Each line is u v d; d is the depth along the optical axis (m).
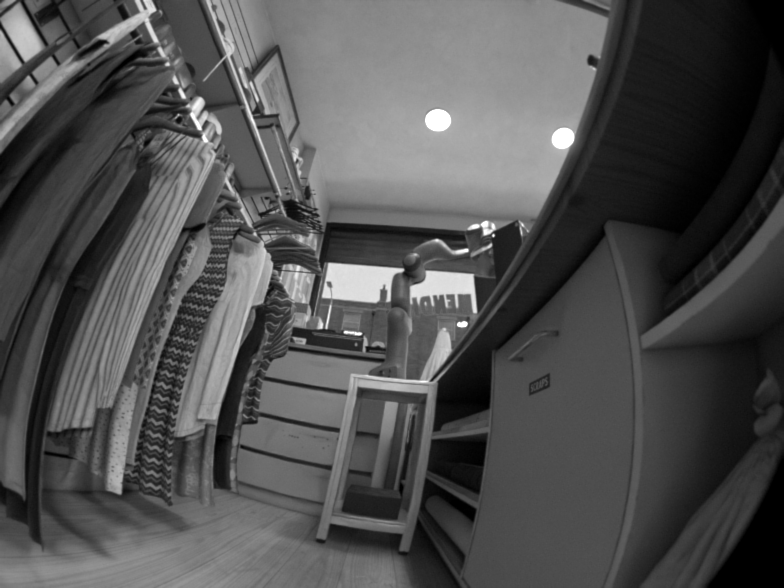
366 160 2.923
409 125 2.467
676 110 0.150
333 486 1.122
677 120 0.157
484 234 1.519
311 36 1.970
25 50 0.510
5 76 0.481
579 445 0.307
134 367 0.525
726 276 0.097
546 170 2.373
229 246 0.971
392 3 1.619
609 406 0.265
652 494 0.130
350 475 1.479
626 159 0.239
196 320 0.837
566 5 1.138
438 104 2.215
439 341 2.186
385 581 0.648
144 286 0.508
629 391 0.231
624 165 0.247
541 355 0.522
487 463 0.672
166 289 0.657
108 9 0.416
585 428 0.307
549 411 0.435
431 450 1.614
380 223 3.402
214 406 0.763
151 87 0.466
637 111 0.186
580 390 0.351
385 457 1.933
